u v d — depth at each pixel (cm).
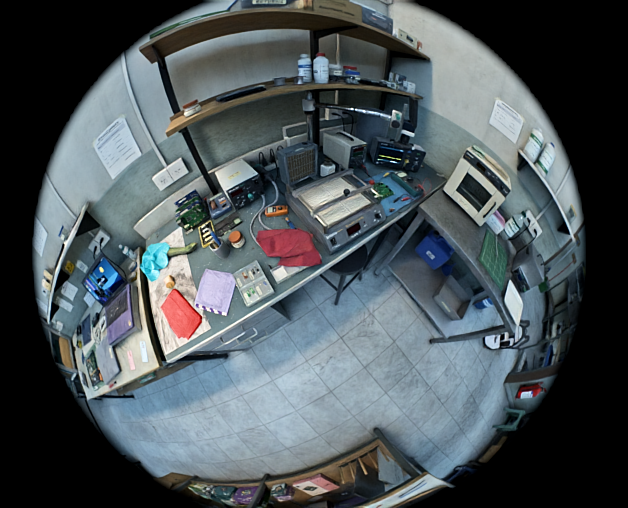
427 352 101.7
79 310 36.5
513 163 33.3
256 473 48.0
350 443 69.6
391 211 67.5
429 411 73.9
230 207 69.0
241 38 22.0
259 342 113.6
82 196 22.1
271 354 109.3
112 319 40.4
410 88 51.6
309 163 69.3
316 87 37.4
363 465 40.7
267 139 76.6
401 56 39.9
